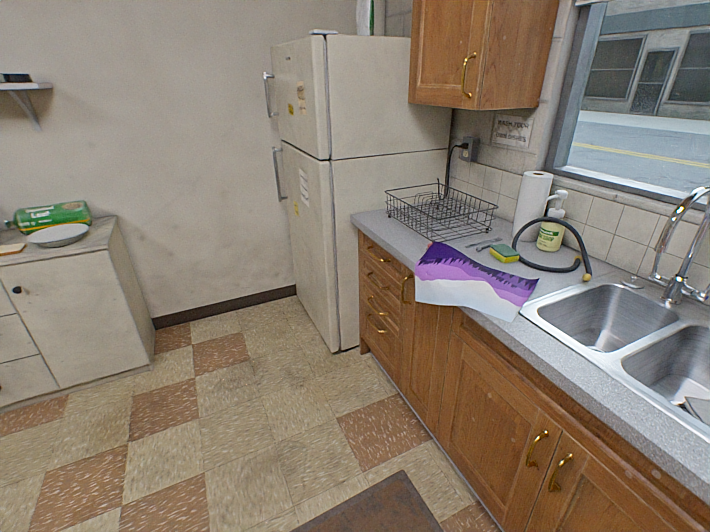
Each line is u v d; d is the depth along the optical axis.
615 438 0.776
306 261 2.201
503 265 1.272
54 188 1.839
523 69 1.298
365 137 1.653
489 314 1.012
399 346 1.649
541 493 1.011
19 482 1.498
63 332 1.746
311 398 1.882
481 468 1.257
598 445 0.813
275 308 2.611
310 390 1.930
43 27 1.587
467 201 1.874
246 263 2.476
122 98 1.810
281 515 1.382
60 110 1.726
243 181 2.240
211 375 2.029
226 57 1.932
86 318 1.766
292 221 2.312
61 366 1.808
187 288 2.365
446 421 1.406
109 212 1.991
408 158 1.802
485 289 1.129
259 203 2.342
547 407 0.924
